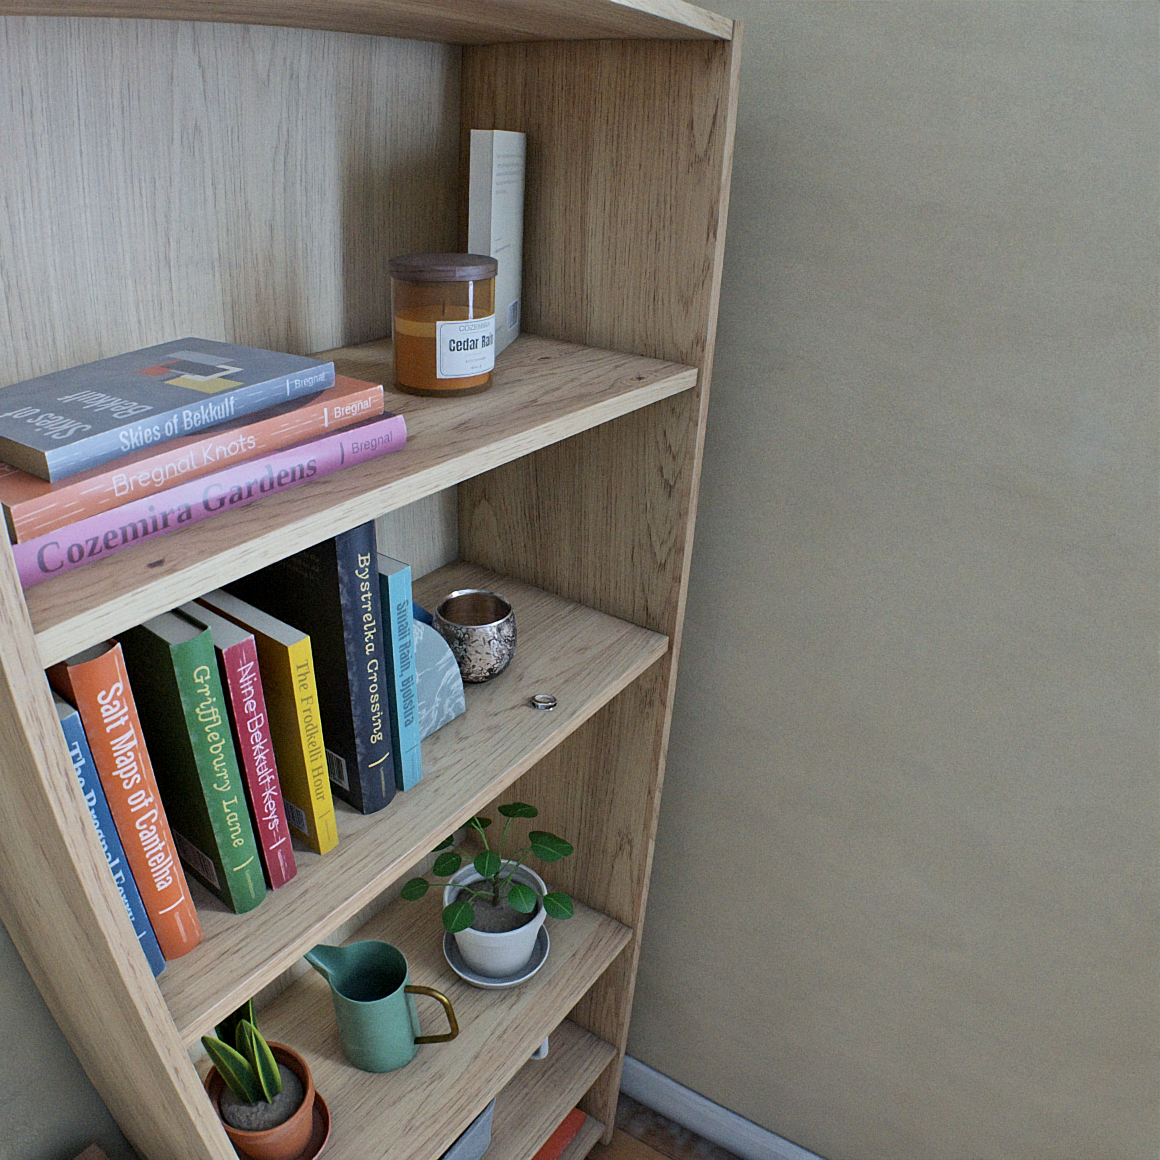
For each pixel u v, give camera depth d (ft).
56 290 1.738
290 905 1.806
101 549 1.245
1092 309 2.184
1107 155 2.000
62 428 1.262
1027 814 2.850
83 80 1.602
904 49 2.185
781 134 2.489
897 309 2.508
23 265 1.650
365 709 1.950
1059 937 2.933
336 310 2.475
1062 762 2.711
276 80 2.019
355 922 3.477
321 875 1.894
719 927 3.928
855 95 2.318
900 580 2.829
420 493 1.654
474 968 3.308
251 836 1.734
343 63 2.170
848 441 2.757
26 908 1.661
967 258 2.332
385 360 2.392
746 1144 4.414
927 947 3.298
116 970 1.305
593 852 3.565
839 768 3.235
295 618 1.928
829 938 3.575
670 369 2.452
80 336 1.828
